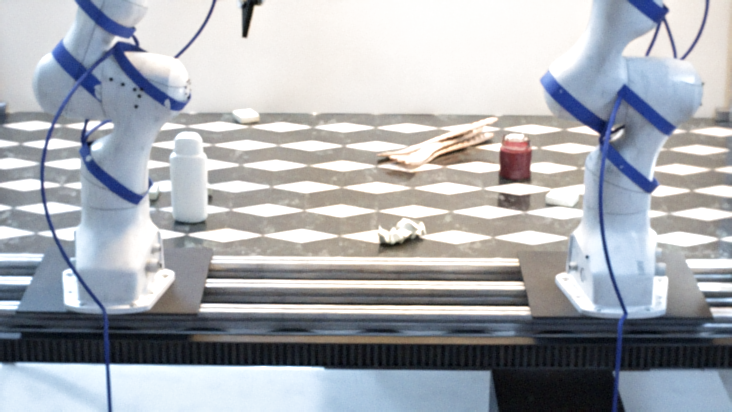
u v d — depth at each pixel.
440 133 3.707
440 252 3.000
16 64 3.818
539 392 3.444
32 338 2.629
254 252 2.994
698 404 3.844
